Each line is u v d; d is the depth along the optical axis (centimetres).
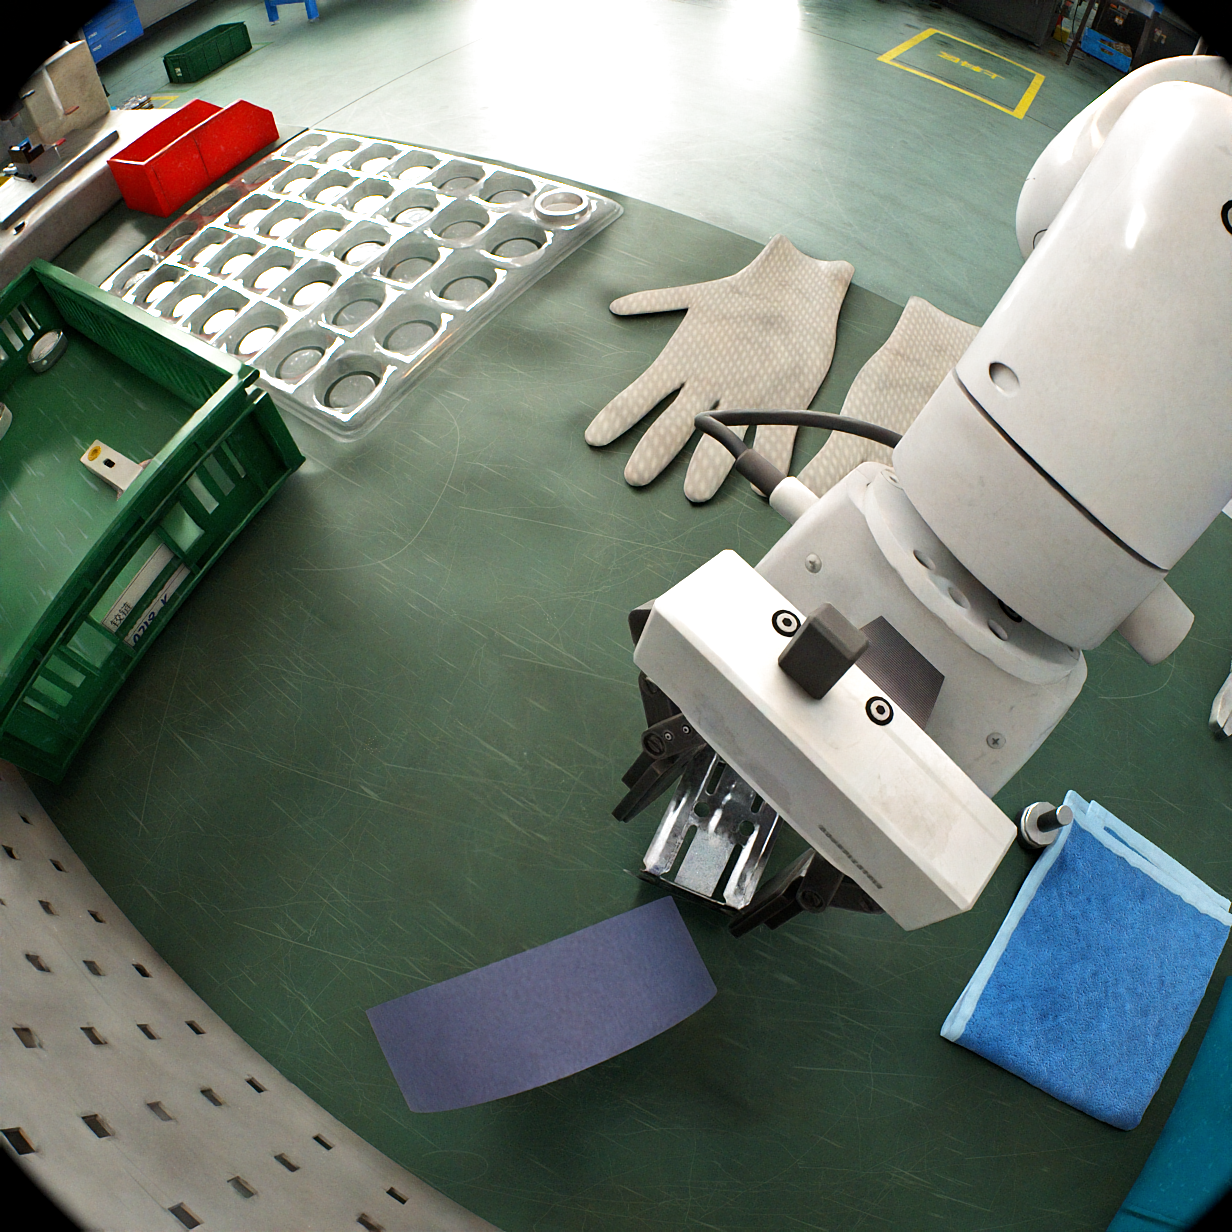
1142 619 14.7
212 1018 26.2
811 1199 24.3
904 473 16.1
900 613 17.4
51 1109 11.7
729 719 15.0
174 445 29.3
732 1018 28.2
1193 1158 20.0
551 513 38.2
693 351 42.8
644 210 50.1
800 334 43.7
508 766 32.7
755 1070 27.1
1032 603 14.2
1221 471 11.2
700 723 16.0
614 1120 26.1
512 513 38.2
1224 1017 25.3
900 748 14.1
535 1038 17.6
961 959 29.0
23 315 40.4
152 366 39.3
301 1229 15.3
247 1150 18.0
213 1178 14.9
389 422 40.8
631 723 33.6
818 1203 24.2
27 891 21.6
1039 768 32.8
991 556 14.2
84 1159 11.0
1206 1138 20.3
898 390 42.0
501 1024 17.8
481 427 40.6
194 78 251.4
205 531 34.0
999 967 28.2
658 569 36.9
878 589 17.6
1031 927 28.7
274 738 32.8
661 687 16.3
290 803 31.6
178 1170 14.0
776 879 27.1
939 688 16.6
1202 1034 26.0
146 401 40.6
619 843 31.4
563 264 47.0
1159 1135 23.8
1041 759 33.0
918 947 29.3
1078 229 11.4
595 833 31.5
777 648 14.7
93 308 36.6
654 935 21.0
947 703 17.4
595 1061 17.6
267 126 56.6
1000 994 27.4
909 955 29.2
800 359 42.7
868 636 16.6
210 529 34.2
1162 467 11.5
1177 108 8.4
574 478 39.2
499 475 39.2
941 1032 27.2
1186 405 10.6
